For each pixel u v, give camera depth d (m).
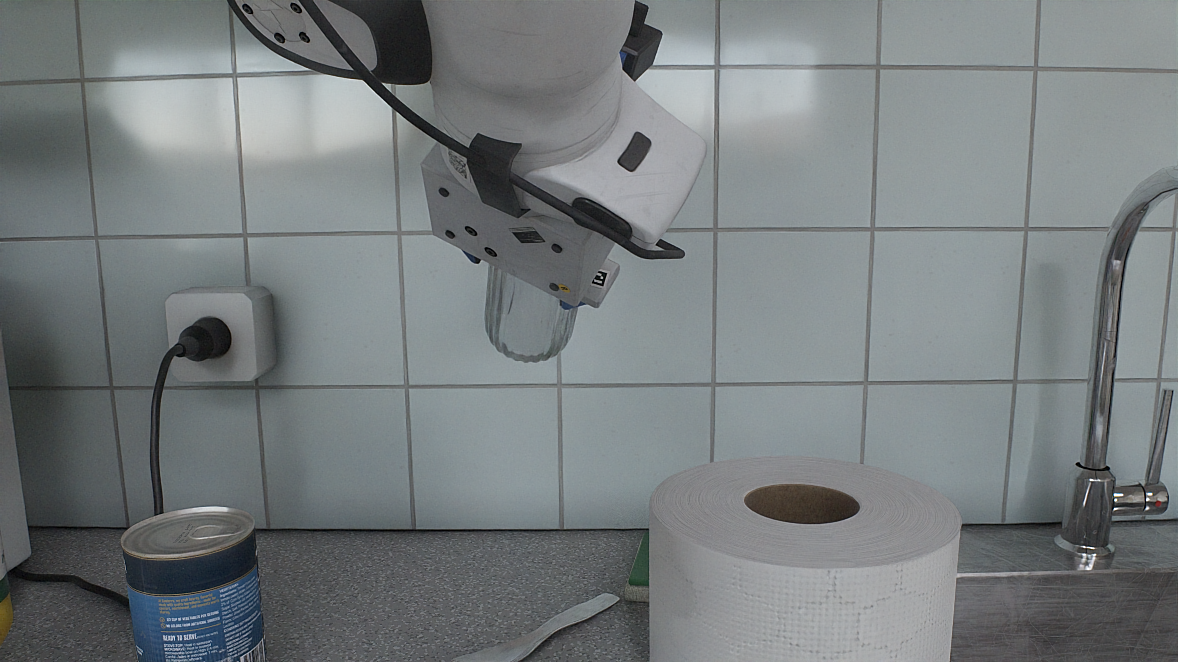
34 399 0.868
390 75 0.352
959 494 0.879
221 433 0.872
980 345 0.851
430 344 0.855
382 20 0.325
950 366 0.855
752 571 0.273
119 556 0.826
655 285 0.843
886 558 0.272
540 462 0.875
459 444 0.872
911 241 0.834
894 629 0.274
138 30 0.804
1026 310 0.845
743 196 0.828
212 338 0.773
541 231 0.461
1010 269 0.838
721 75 0.808
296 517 0.887
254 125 0.819
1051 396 0.860
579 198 0.405
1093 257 0.835
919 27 0.799
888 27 0.799
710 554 0.281
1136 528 0.858
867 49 0.803
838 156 0.821
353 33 0.335
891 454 0.871
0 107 0.817
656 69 0.808
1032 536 0.850
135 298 0.849
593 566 0.806
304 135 0.820
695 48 0.804
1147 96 0.808
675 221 0.832
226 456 0.877
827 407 0.863
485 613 0.718
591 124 0.387
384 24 0.326
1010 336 0.850
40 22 0.803
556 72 0.341
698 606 0.288
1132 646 0.777
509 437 0.871
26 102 0.816
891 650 0.275
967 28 0.799
